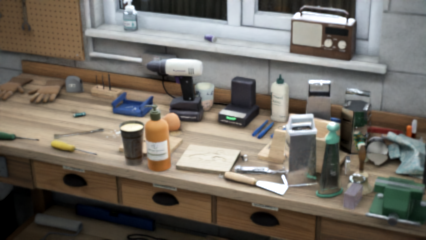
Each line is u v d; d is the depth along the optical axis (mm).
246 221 2558
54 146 2747
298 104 2977
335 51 2830
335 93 2918
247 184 2505
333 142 2354
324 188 2414
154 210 2692
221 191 2501
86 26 3205
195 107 2922
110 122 2952
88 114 3023
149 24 3189
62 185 2811
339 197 2422
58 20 3245
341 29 2786
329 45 2816
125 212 3575
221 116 2915
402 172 2540
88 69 3303
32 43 3348
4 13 3339
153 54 3127
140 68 3212
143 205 2701
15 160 2850
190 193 2599
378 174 2553
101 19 3241
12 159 2854
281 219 2500
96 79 3173
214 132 2860
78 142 2800
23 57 3427
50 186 2836
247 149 2731
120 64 3242
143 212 3533
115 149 2745
